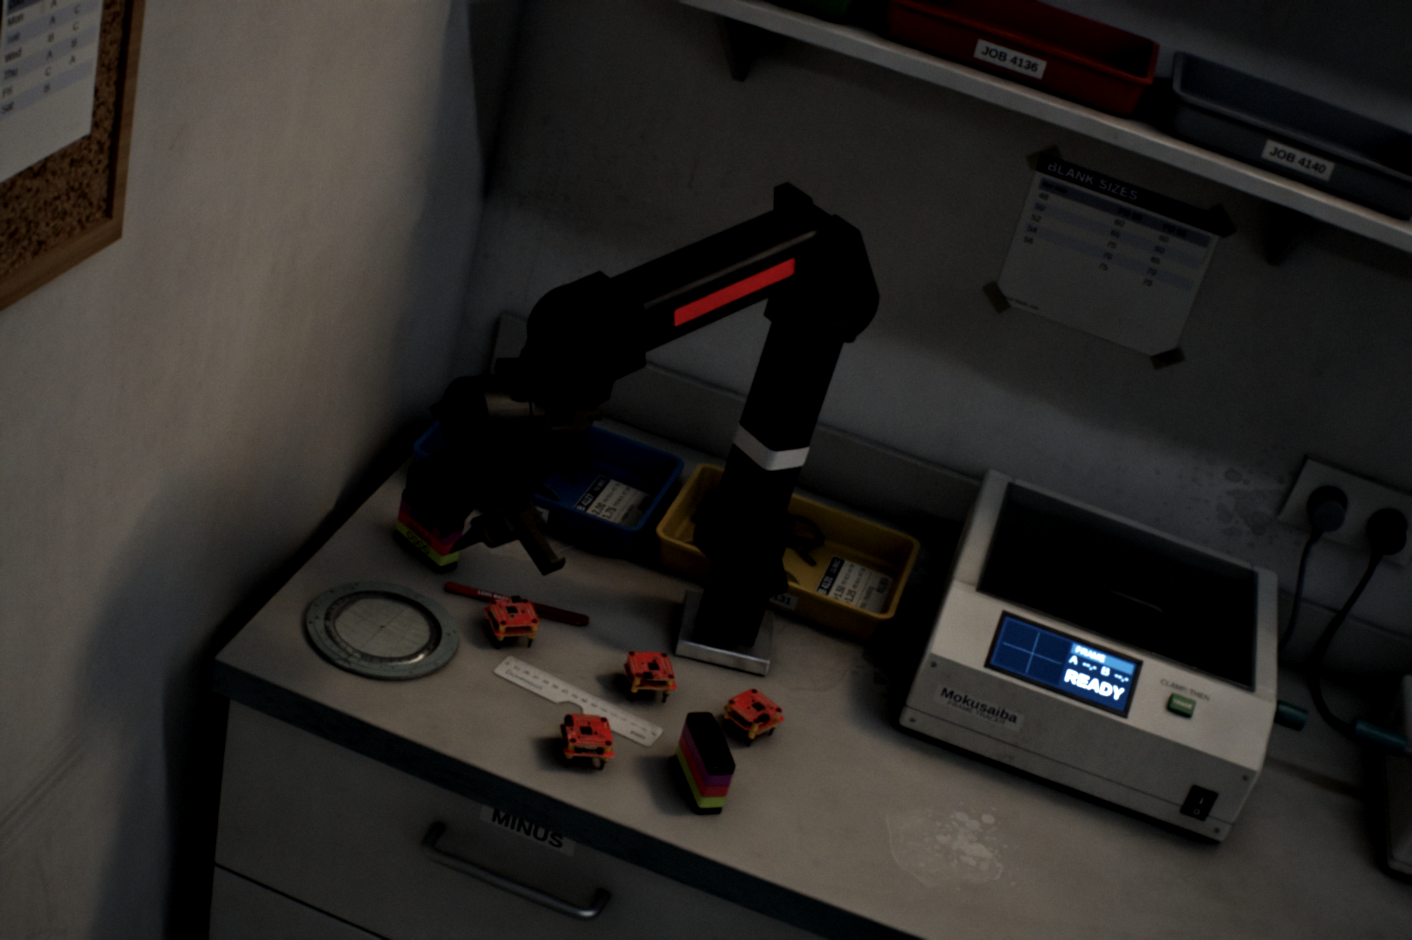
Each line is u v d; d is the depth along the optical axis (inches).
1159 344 71.23
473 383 52.02
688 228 75.28
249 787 63.45
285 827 63.81
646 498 74.30
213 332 55.32
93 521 51.60
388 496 70.31
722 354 77.46
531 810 58.12
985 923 56.92
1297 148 58.59
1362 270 67.32
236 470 61.14
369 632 62.39
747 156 73.04
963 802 62.12
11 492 46.13
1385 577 72.68
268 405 61.94
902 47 61.12
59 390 46.85
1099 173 68.88
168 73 46.41
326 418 68.12
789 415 60.38
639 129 73.91
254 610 67.66
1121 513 75.14
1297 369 69.94
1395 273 66.94
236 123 51.54
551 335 52.74
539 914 61.88
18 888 54.57
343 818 62.66
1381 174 58.09
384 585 64.85
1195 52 65.62
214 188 51.72
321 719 59.15
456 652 62.85
